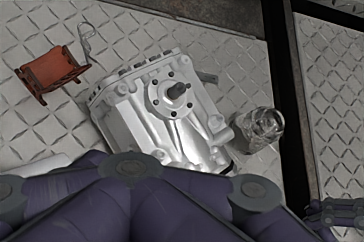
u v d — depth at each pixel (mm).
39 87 583
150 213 114
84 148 632
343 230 756
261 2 1027
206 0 857
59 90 647
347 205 539
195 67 784
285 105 861
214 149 573
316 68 882
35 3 682
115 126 600
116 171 128
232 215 123
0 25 641
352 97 901
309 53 889
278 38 916
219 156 572
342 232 754
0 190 118
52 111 630
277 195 125
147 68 558
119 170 128
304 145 793
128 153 138
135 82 551
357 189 809
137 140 536
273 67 2236
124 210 118
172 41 782
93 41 705
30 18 667
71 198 116
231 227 111
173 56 584
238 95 808
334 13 1080
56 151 612
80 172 128
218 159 572
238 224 122
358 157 843
